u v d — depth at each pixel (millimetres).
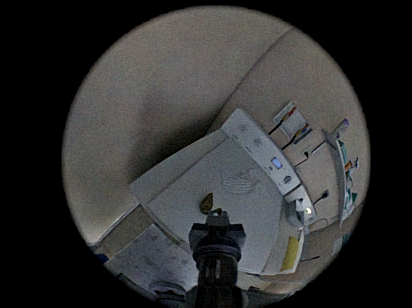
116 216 437
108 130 154
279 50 243
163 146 533
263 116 630
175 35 73
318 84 231
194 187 305
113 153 222
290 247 340
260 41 195
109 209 313
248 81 537
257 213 367
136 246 138
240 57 302
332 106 232
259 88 529
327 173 458
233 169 441
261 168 590
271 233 357
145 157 444
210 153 424
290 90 411
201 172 350
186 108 431
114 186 307
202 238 91
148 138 368
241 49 241
